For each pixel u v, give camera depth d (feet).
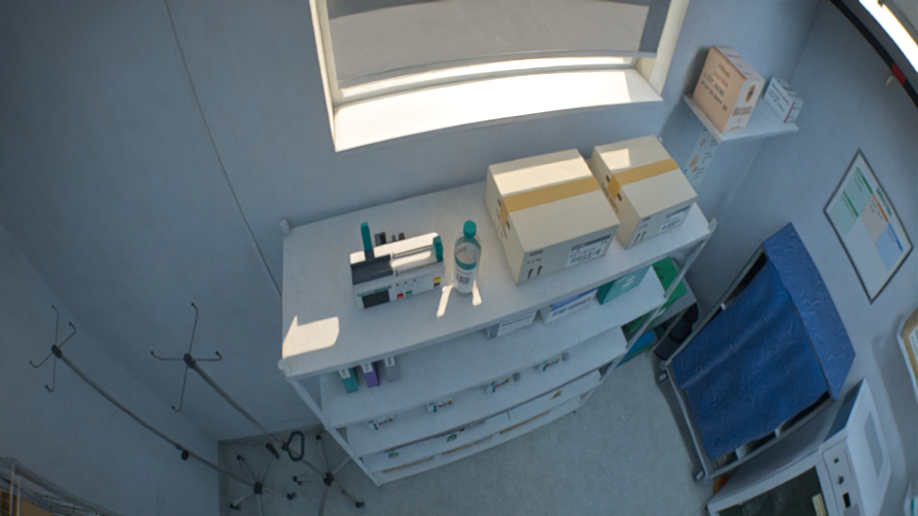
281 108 2.768
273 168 3.117
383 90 3.588
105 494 2.968
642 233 3.343
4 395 1.518
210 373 5.060
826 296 4.000
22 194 1.881
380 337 2.942
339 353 2.851
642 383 8.380
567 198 3.229
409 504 7.006
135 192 2.647
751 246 6.416
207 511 5.711
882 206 2.570
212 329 4.344
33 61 1.358
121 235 2.853
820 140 4.027
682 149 4.846
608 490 6.986
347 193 3.603
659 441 7.482
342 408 3.863
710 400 6.282
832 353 3.367
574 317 4.520
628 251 3.446
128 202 2.671
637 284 4.715
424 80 3.658
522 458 7.552
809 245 4.634
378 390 3.999
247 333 4.633
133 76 2.018
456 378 4.098
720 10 3.173
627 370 8.611
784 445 4.780
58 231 2.394
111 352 3.946
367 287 2.913
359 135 3.244
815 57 3.725
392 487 7.198
